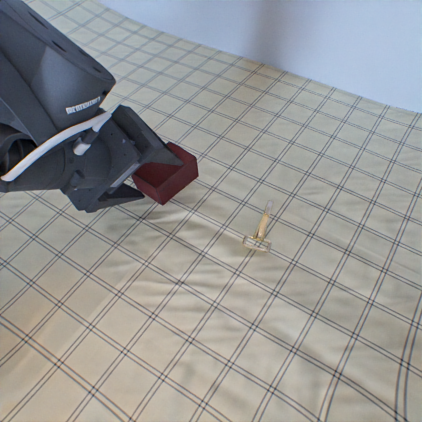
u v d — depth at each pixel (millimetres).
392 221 377
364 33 433
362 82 484
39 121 164
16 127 171
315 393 280
